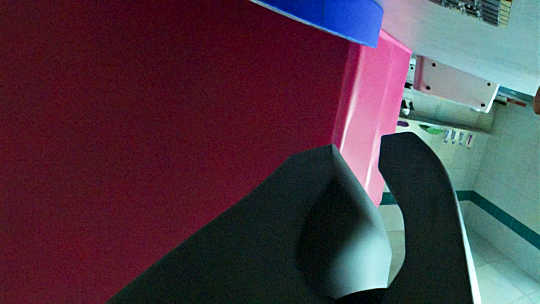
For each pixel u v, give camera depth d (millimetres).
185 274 88
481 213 3918
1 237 265
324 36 261
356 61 275
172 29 248
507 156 3678
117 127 257
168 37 249
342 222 118
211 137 264
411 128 3103
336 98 274
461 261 90
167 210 271
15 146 256
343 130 286
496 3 89
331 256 109
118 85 252
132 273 278
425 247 92
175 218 272
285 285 84
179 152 264
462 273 88
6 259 268
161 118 258
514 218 3550
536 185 3367
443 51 342
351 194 128
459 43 229
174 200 270
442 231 96
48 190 262
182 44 250
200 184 269
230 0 248
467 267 90
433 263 89
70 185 262
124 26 246
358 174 372
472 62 358
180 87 255
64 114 254
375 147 424
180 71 253
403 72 481
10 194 261
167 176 266
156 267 90
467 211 4097
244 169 271
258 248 91
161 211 270
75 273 274
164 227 273
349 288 117
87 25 245
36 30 245
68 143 258
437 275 87
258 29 253
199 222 275
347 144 308
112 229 270
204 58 252
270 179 113
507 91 3088
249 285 84
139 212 269
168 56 251
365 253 137
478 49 227
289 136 272
